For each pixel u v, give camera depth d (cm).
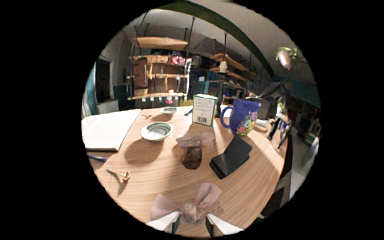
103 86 178.5
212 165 12.9
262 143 21.3
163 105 181.6
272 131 23.2
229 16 78.7
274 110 49.8
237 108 21.9
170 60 98.9
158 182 8.9
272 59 211.7
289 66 44.2
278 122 20.4
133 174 8.3
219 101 40.3
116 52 89.6
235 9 48.7
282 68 232.1
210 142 20.1
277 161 13.1
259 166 13.0
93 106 58.1
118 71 141.2
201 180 10.8
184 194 8.0
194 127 27.9
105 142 10.0
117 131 15.5
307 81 144.5
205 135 21.1
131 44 155.9
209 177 11.4
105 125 15.6
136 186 6.6
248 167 13.2
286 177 17.3
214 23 92.9
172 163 13.3
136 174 8.6
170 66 150.0
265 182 8.8
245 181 10.1
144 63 84.1
